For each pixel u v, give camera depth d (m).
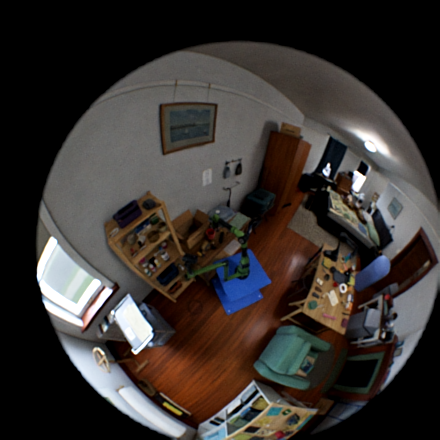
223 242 1.549
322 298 1.212
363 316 1.176
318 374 1.045
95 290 0.726
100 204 0.528
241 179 2.080
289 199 3.369
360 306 1.723
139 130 0.462
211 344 1.400
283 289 2.019
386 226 1.993
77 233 0.393
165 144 0.719
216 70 0.344
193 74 0.295
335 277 1.389
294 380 0.728
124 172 0.591
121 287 1.022
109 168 0.455
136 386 0.525
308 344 0.854
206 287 1.916
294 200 3.804
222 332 1.530
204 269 0.932
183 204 1.366
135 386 0.511
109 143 0.329
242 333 1.548
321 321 1.045
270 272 2.194
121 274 0.979
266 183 2.606
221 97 0.702
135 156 0.590
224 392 0.924
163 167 0.877
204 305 1.740
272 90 0.947
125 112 0.248
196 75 0.321
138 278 1.244
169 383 0.857
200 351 1.310
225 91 0.654
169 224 0.941
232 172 1.763
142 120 0.415
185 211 1.435
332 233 3.017
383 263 1.372
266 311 1.777
